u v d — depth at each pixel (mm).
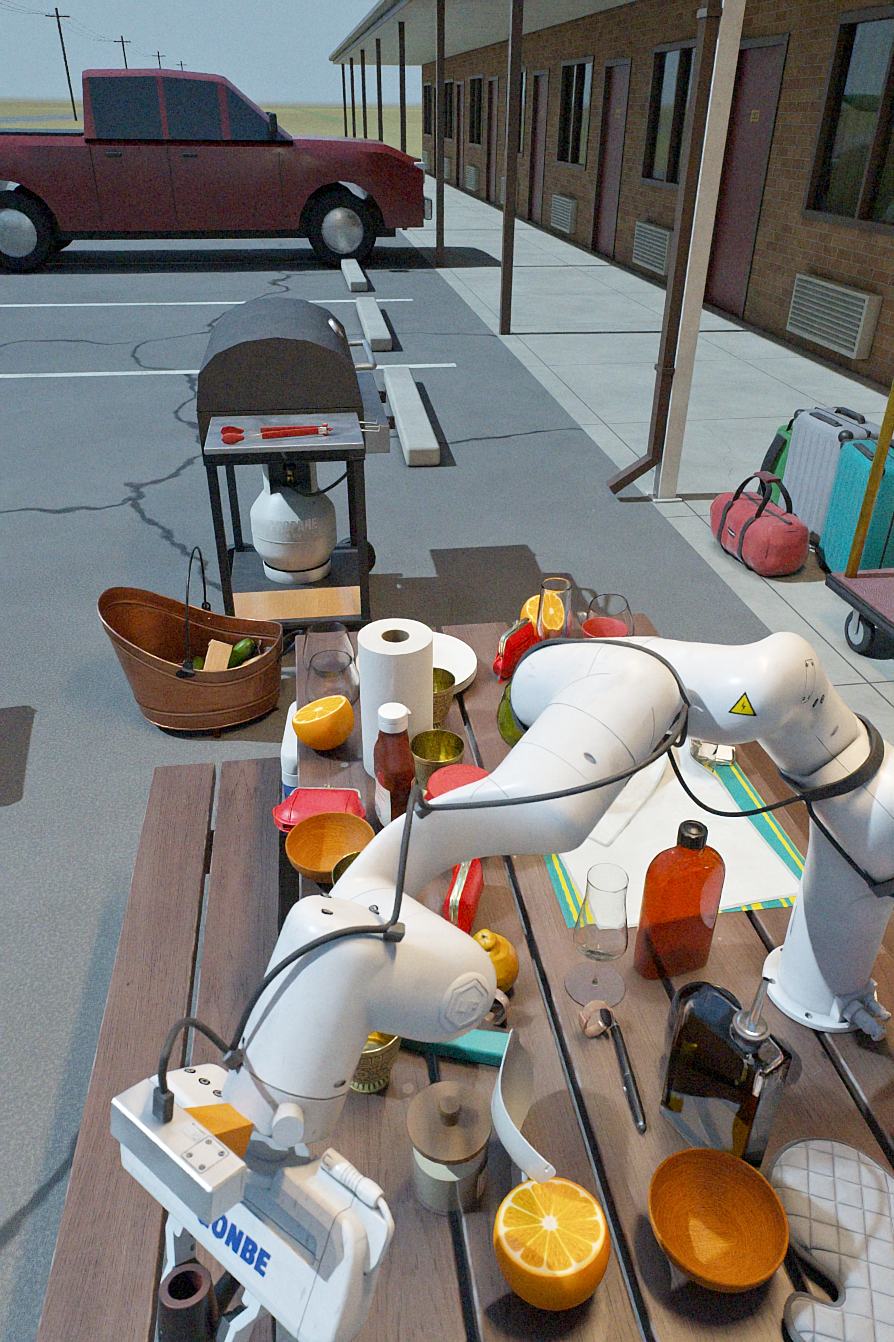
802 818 1835
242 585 3349
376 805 1333
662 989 1115
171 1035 534
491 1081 1008
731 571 3844
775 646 766
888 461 3395
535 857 1309
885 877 863
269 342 2640
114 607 2789
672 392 4269
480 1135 857
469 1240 868
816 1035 1085
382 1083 998
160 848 1750
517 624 1700
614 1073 1017
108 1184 1208
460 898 1126
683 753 1487
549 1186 848
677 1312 819
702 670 777
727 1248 857
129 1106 539
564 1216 819
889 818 817
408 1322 811
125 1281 1110
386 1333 804
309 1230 551
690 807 1402
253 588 3329
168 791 1896
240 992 1466
